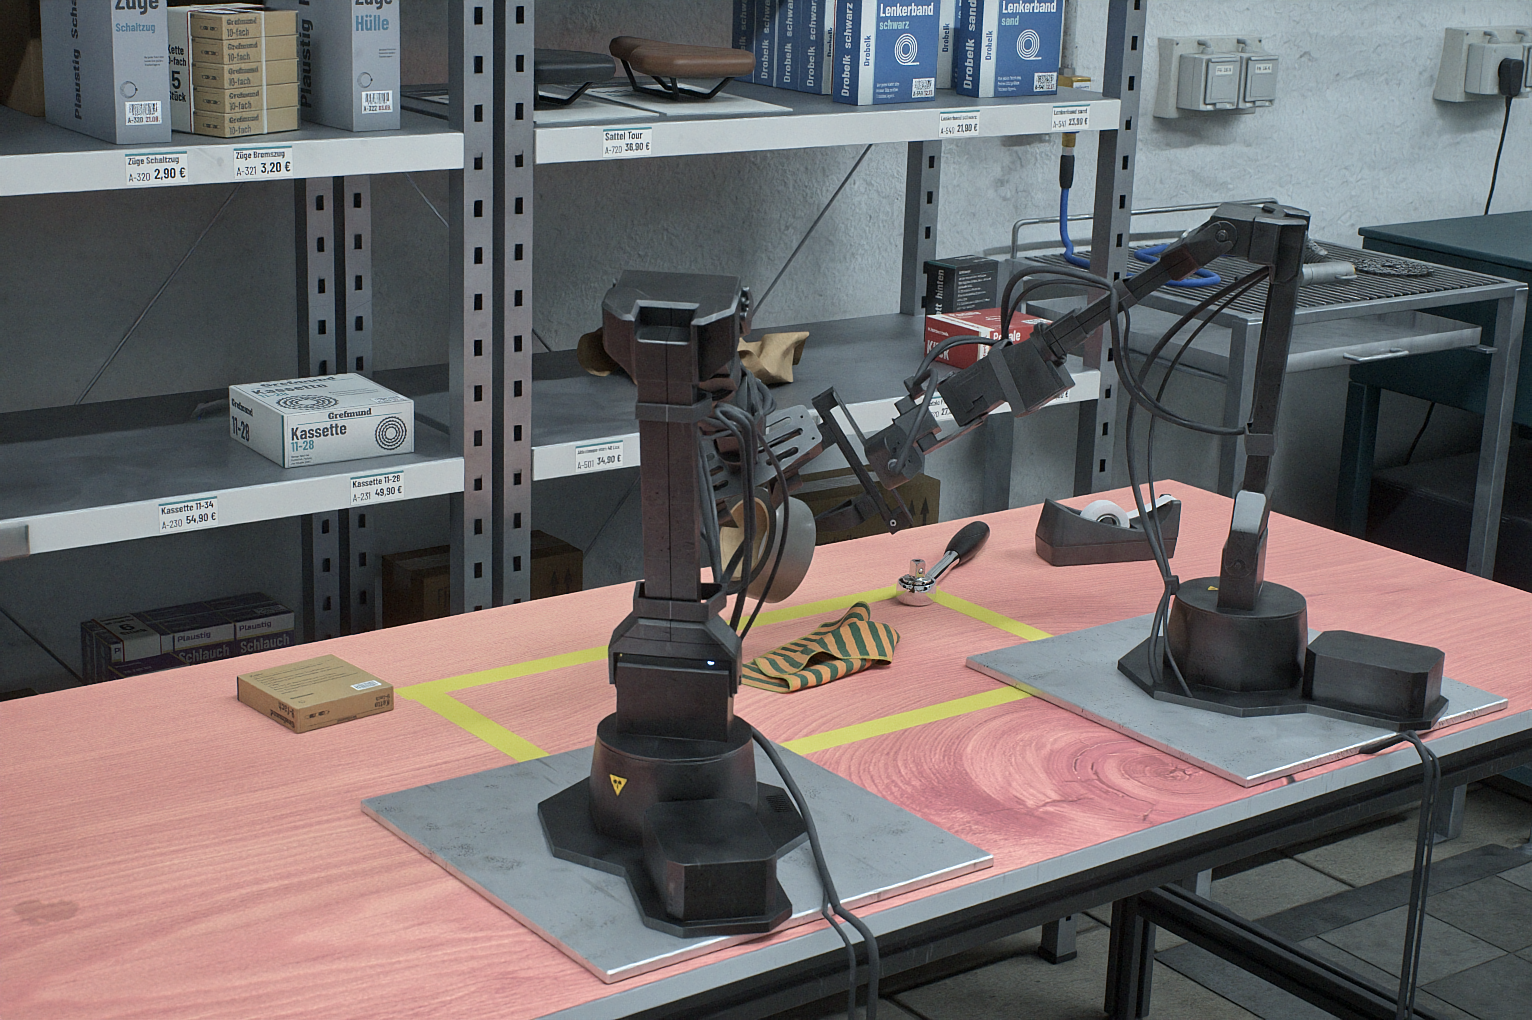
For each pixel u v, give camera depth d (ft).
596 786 6.188
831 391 7.520
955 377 7.523
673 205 10.969
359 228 9.473
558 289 10.692
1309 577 8.724
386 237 10.102
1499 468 12.024
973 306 10.609
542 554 9.991
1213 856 6.739
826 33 9.624
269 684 7.072
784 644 7.802
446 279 10.314
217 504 8.005
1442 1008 10.677
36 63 8.169
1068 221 12.139
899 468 7.096
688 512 5.867
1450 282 11.693
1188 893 10.155
